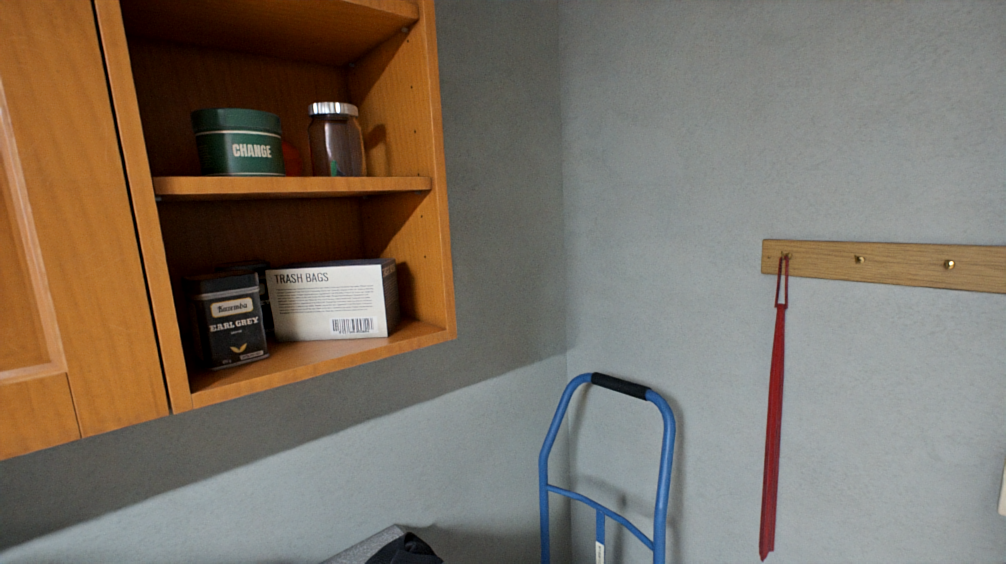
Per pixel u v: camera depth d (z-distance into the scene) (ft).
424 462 3.601
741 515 3.435
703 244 3.341
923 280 2.408
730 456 3.430
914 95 2.366
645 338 3.847
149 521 2.472
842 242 2.655
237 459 2.723
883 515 2.748
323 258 2.823
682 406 3.677
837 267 2.690
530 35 3.842
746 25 2.909
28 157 1.322
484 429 3.975
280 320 2.238
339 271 2.193
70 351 1.424
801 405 3.002
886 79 2.439
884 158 2.494
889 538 2.742
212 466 2.641
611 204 3.903
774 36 2.802
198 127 1.819
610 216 3.930
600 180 3.953
